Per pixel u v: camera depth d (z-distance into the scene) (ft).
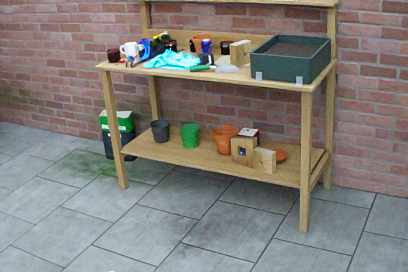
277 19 9.275
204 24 10.071
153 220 9.562
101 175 11.322
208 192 10.343
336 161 9.934
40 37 12.500
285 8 9.099
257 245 8.631
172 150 10.120
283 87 7.762
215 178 10.849
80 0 11.342
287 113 10.018
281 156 9.493
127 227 9.405
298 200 9.808
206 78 8.377
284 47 8.624
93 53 11.836
